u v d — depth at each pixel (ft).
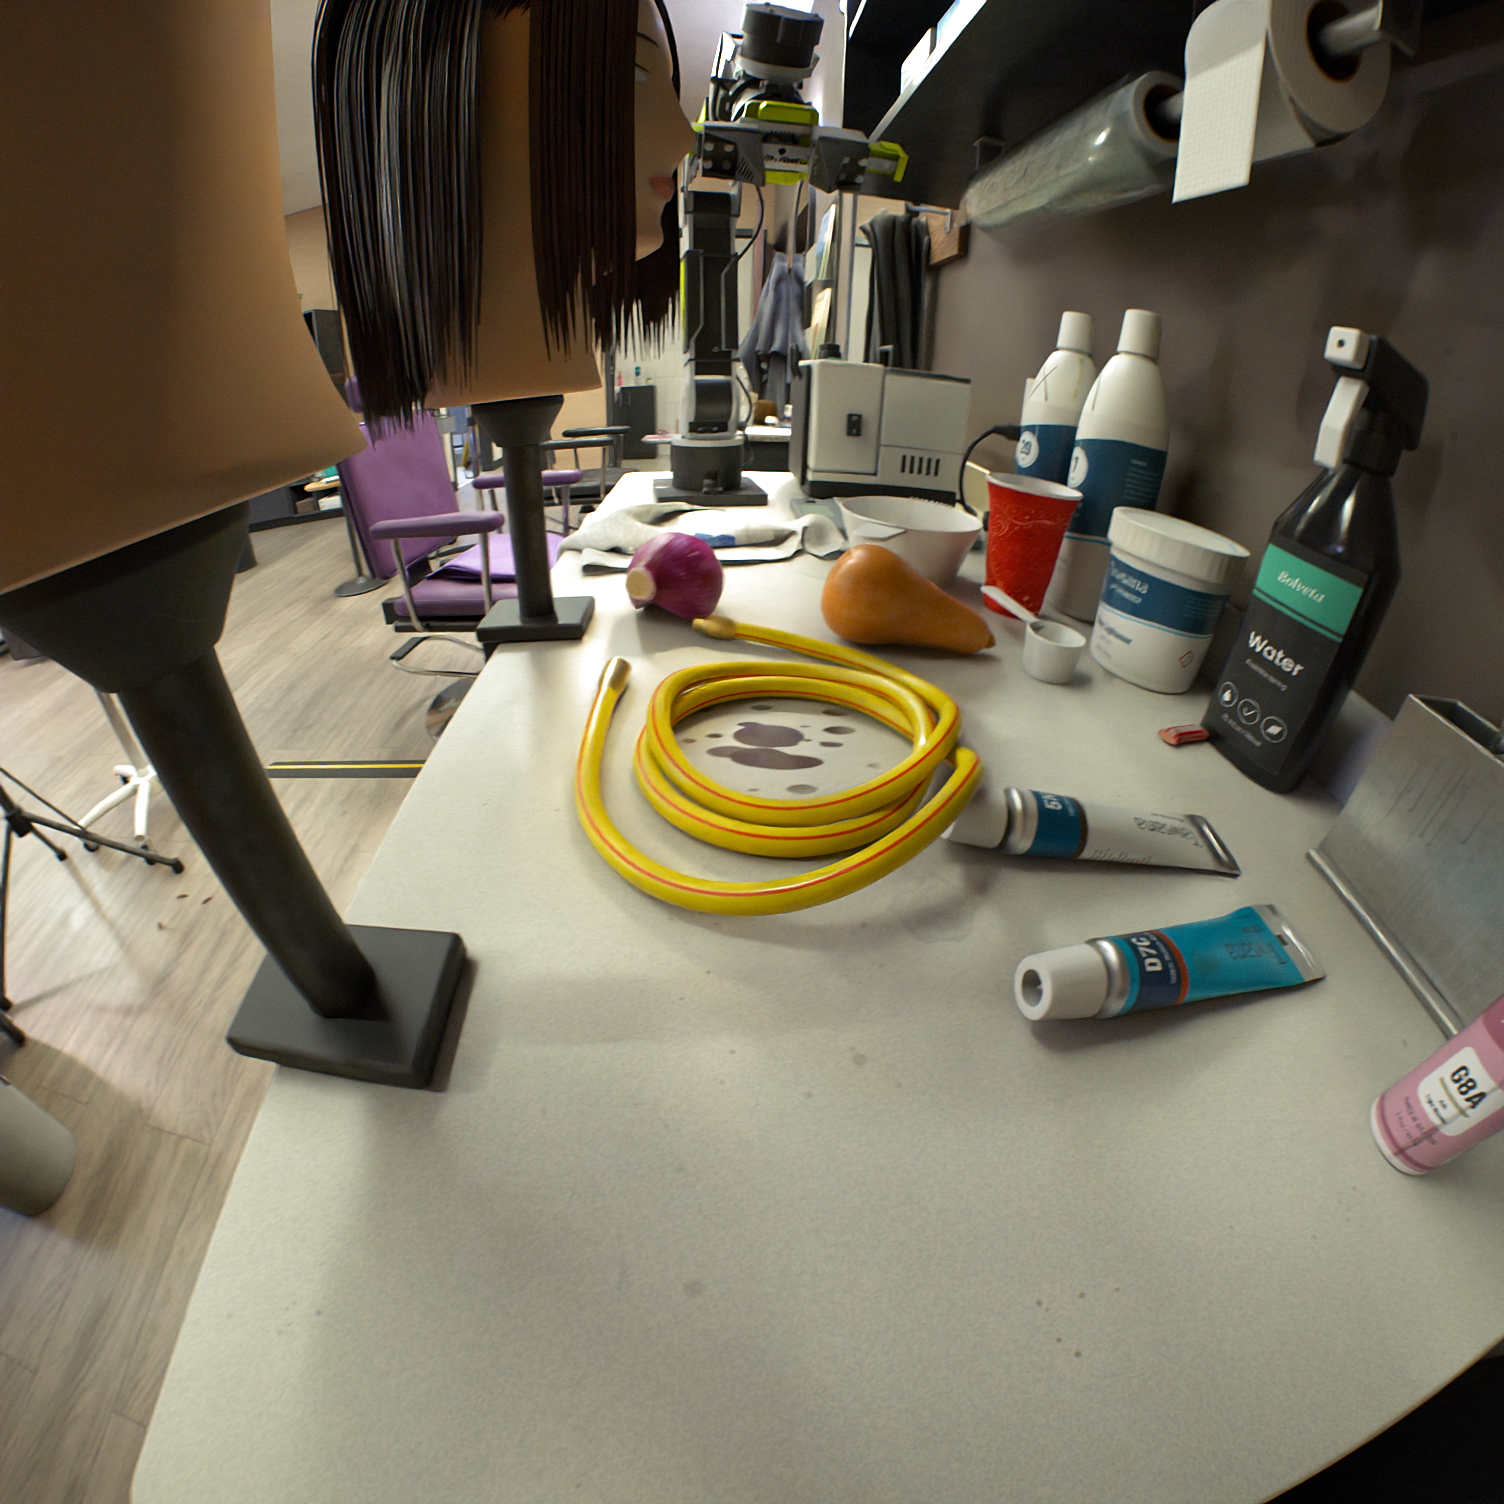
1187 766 1.003
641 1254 0.408
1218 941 0.604
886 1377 0.325
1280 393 0.975
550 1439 0.277
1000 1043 0.578
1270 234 0.844
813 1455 0.278
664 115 0.692
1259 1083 0.496
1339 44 0.334
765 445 6.102
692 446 2.347
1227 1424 0.244
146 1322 1.483
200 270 0.168
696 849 0.813
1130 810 0.808
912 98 1.202
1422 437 0.656
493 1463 0.256
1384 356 0.513
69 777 4.863
